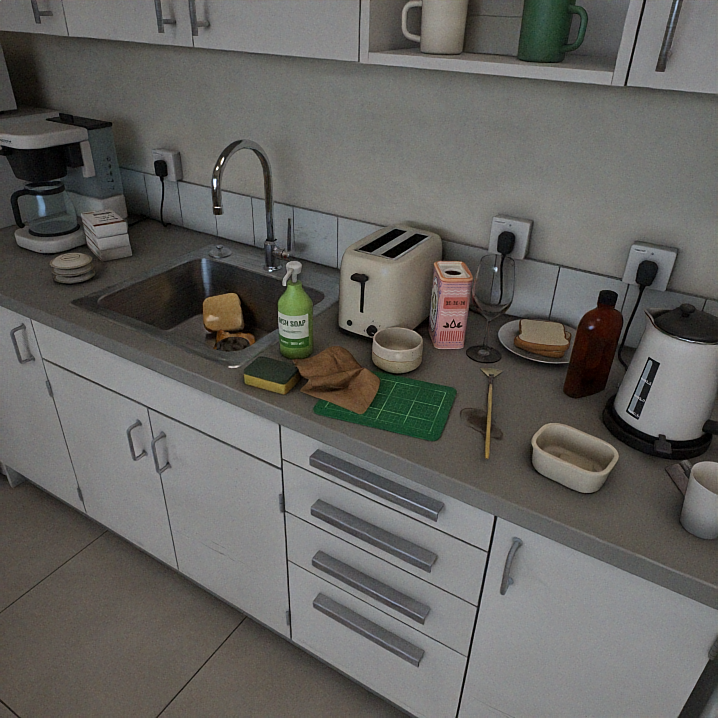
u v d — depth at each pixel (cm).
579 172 125.6
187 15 120.9
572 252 133.5
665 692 96.2
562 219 131.6
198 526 153.7
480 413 112.0
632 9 82.4
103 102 190.7
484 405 114.3
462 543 105.9
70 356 150.5
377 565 121.4
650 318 101.0
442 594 114.7
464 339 132.1
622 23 107.8
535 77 92.4
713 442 106.6
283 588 144.8
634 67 85.1
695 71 81.7
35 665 161.8
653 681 96.5
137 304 159.4
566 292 137.3
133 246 179.6
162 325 168.4
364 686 158.4
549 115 123.9
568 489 95.2
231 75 160.8
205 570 162.2
